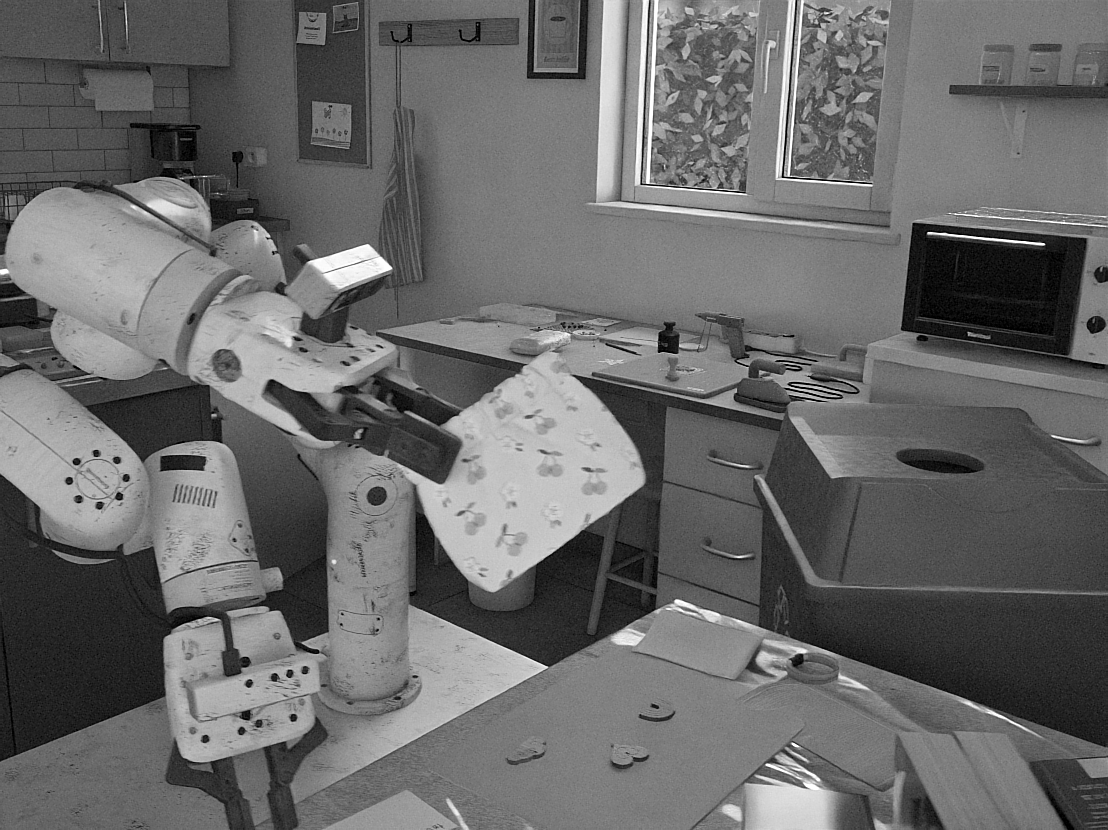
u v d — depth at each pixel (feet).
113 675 6.658
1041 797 2.906
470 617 10.283
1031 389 7.184
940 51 8.588
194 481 2.925
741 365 9.112
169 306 2.280
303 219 13.814
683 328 10.548
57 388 2.749
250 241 3.724
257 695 2.696
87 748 4.126
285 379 2.208
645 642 4.418
